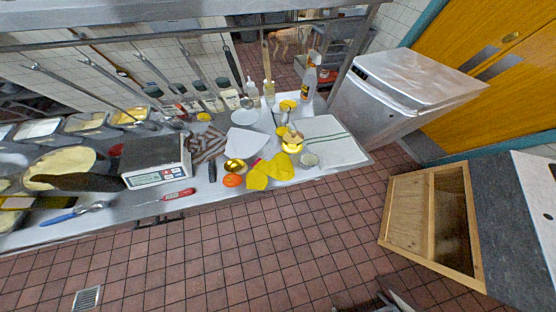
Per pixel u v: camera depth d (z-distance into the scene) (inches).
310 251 45.56
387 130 38.10
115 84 57.60
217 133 25.41
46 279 41.85
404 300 32.18
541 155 34.06
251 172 22.66
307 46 119.28
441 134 52.79
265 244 46.51
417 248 34.53
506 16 32.89
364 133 44.86
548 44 29.72
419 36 48.83
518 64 33.63
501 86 36.92
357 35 17.07
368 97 36.29
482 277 22.74
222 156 24.41
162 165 20.19
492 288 21.24
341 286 41.23
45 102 82.07
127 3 9.93
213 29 13.19
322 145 25.37
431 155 58.56
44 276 42.19
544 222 20.76
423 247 33.08
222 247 46.05
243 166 23.32
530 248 19.96
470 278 23.88
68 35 41.54
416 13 45.80
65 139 23.91
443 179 44.70
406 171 60.17
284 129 24.42
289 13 123.44
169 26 42.52
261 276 42.34
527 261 19.67
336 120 28.53
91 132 23.64
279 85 91.12
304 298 39.90
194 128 27.66
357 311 38.61
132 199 20.63
